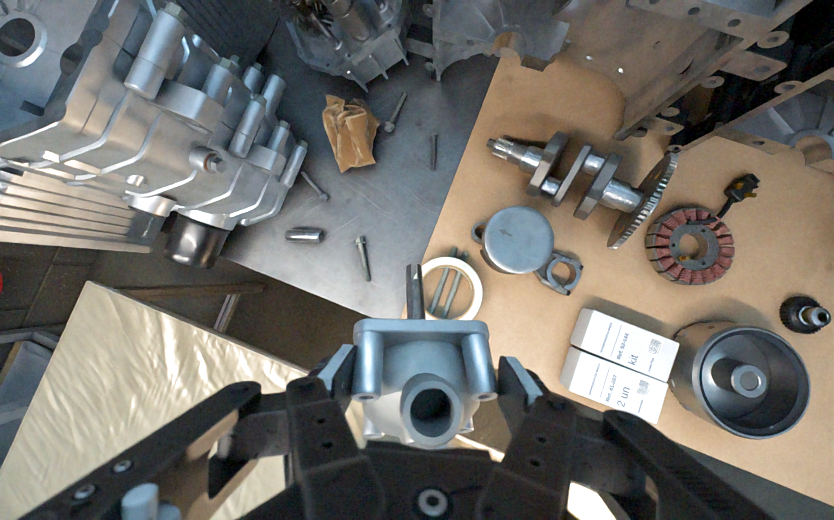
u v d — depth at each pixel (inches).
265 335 58.81
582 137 19.27
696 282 17.16
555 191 17.27
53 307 58.12
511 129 19.56
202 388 28.33
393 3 16.79
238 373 28.28
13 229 12.00
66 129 8.45
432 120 19.95
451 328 5.93
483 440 54.98
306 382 3.94
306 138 20.29
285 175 18.50
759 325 17.70
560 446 2.77
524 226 16.45
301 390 3.85
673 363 16.97
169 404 28.35
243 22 18.35
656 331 17.97
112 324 29.35
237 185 15.58
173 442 2.82
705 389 16.85
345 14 14.71
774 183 18.39
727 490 2.62
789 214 18.18
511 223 16.51
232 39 18.12
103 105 9.09
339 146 18.50
